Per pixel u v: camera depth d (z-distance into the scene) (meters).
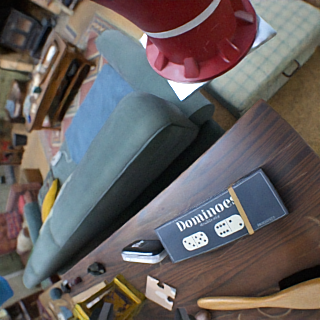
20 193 1.981
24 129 3.000
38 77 1.512
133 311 0.328
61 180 1.283
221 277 0.248
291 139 0.196
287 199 0.199
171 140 0.388
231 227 0.201
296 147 0.192
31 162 2.881
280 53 0.503
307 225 0.182
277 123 0.205
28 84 2.914
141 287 0.345
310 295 0.143
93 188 0.406
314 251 0.173
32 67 2.922
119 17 1.538
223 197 0.207
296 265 0.186
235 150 0.239
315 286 0.141
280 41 0.493
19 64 2.636
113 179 0.385
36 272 0.788
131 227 0.353
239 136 0.236
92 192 0.412
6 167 4.082
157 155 0.405
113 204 0.503
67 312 0.788
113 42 0.720
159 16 0.153
